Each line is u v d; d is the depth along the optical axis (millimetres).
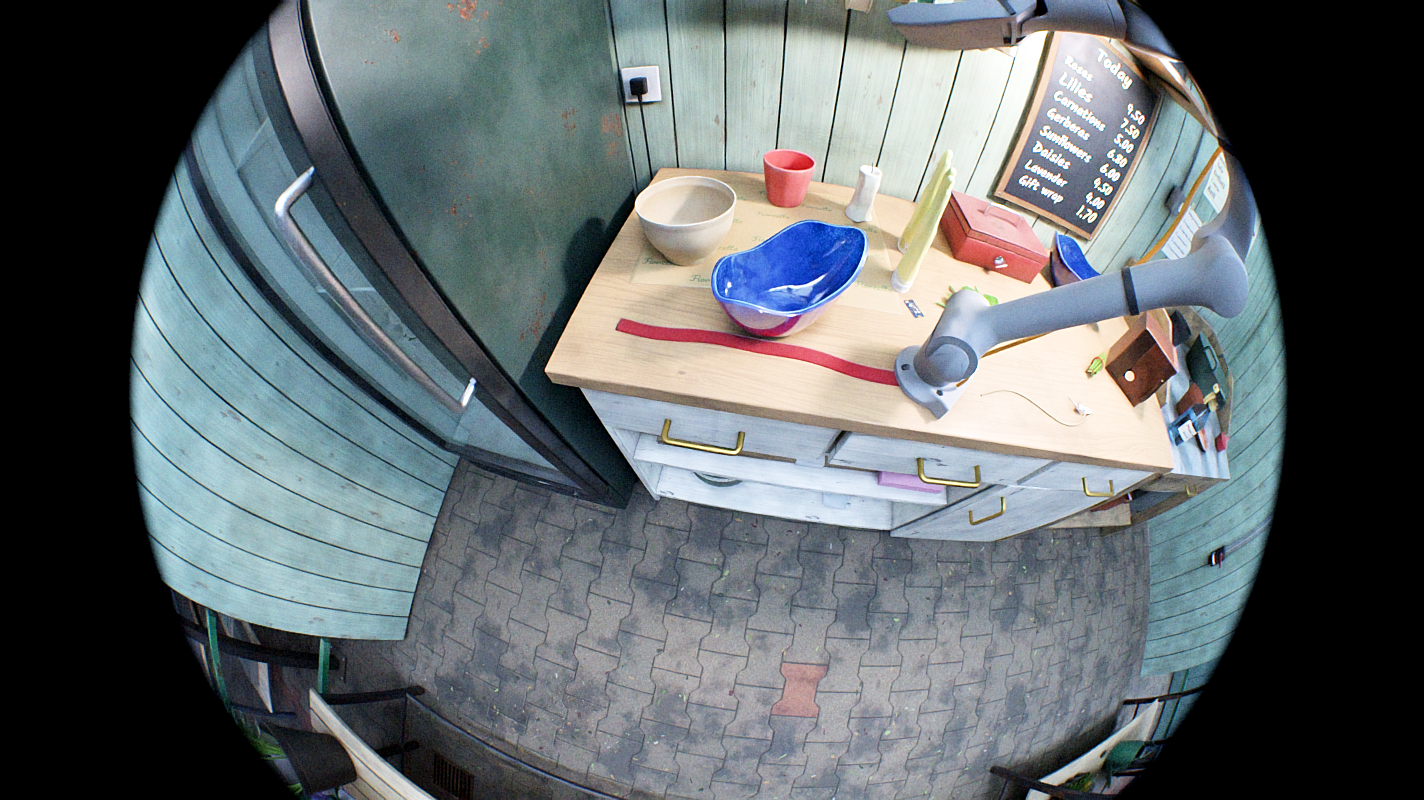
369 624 770
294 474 565
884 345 503
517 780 699
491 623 1033
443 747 715
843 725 846
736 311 421
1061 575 993
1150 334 343
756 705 911
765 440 574
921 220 482
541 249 525
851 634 1017
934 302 550
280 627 378
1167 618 520
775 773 767
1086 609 876
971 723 756
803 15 430
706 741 846
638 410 568
